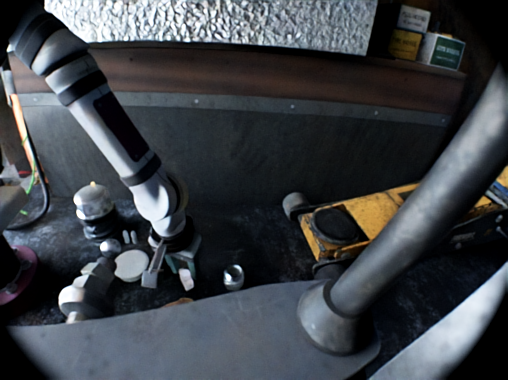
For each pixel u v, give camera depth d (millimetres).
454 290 505
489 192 589
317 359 153
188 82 541
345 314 149
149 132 600
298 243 615
